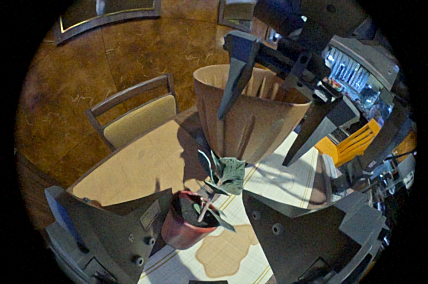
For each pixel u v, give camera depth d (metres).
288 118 0.135
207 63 0.915
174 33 0.514
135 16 0.260
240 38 0.067
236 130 0.168
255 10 0.073
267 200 0.060
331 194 0.230
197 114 0.444
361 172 0.129
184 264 0.139
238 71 0.082
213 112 0.169
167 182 0.255
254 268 0.138
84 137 0.444
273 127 0.157
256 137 0.168
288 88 0.093
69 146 0.355
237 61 0.081
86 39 0.163
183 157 0.307
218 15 0.567
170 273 0.119
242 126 0.158
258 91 0.321
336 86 1.968
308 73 0.069
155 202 0.057
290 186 0.277
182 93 0.954
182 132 0.367
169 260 0.139
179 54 0.667
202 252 0.163
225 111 0.095
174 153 0.312
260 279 0.116
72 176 0.417
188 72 0.845
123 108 0.611
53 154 0.244
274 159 0.337
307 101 0.167
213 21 0.602
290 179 0.292
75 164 0.428
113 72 0.415
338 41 1.096
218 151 0.254
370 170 0.110
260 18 0.084
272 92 0.286
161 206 0.064
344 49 1.198
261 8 0.066
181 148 0.325
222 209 0.231
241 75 0.082
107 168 0.243
